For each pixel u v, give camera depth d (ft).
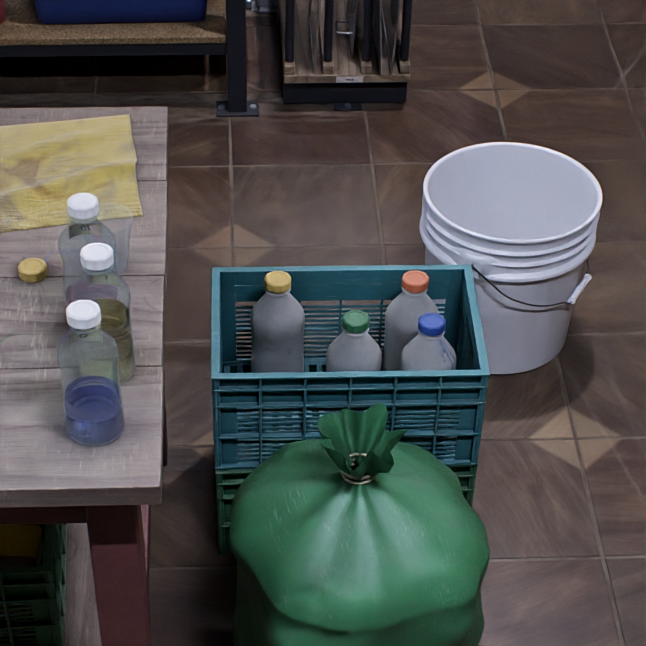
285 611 7.494
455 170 10.398
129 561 7.013
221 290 9.177
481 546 7.777
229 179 12.026
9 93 12.767
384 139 12.418
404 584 7.515
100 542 6.916
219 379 8.474
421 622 7.580
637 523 9.677
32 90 12.802
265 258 11.377
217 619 9.108
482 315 10.193
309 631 7.541
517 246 9.737
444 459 9.026
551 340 10.481
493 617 9.154
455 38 13.459
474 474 9.090
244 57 12.256
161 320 7.252
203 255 11.385
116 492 6.550
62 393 6.908
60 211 7.791
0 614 7.942
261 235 11.558
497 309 10.129
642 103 12.835
